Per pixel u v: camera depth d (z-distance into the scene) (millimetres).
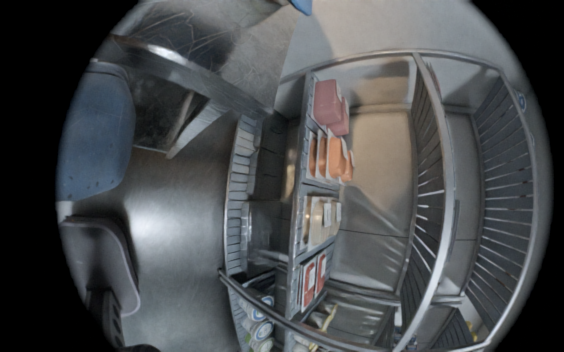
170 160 582
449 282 484
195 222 733
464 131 516
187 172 684
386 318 633
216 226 868
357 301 794
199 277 706
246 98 129
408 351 217
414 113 630
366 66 547
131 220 373
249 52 113
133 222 383
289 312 500
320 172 561
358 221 879
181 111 467
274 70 153
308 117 552
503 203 239
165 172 562
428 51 268
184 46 53
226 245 776
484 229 380
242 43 101
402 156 764
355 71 602
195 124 231
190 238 694
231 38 88
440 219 342
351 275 852
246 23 94
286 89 829
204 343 545
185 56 59
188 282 626
